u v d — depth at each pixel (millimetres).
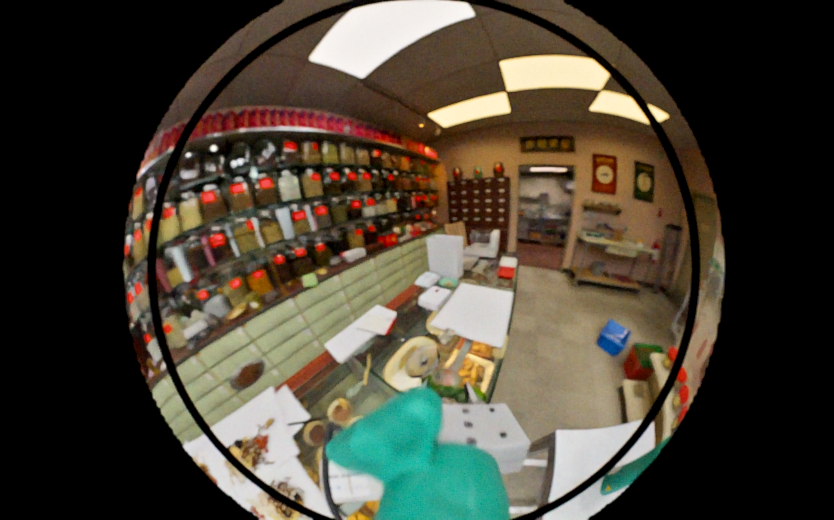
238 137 555
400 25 354
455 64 811
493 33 380
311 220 1300
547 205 5258
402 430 52
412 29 402
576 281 2008
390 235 1999
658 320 774
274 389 313
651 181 855
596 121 1087
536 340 1346
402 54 668
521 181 5483
